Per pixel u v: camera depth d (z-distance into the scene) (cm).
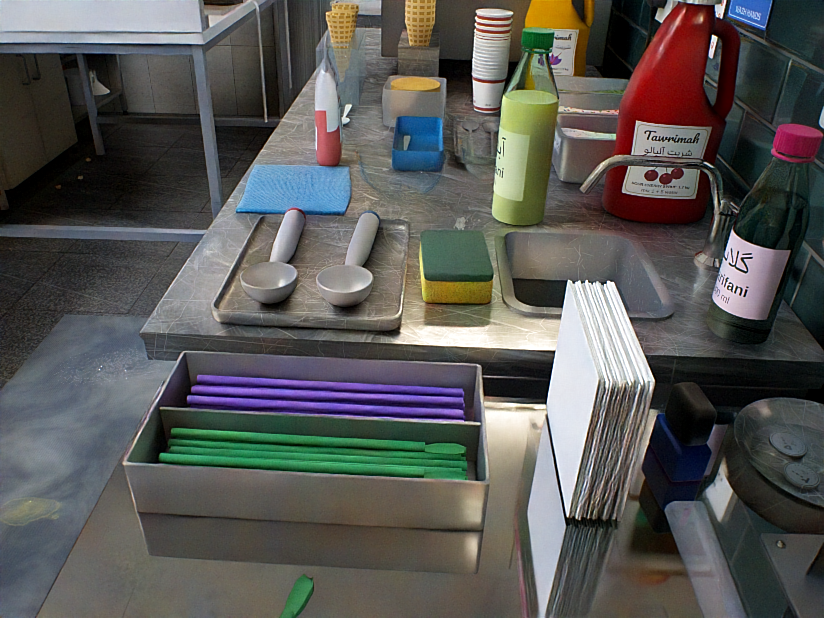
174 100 405.6
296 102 120.4
